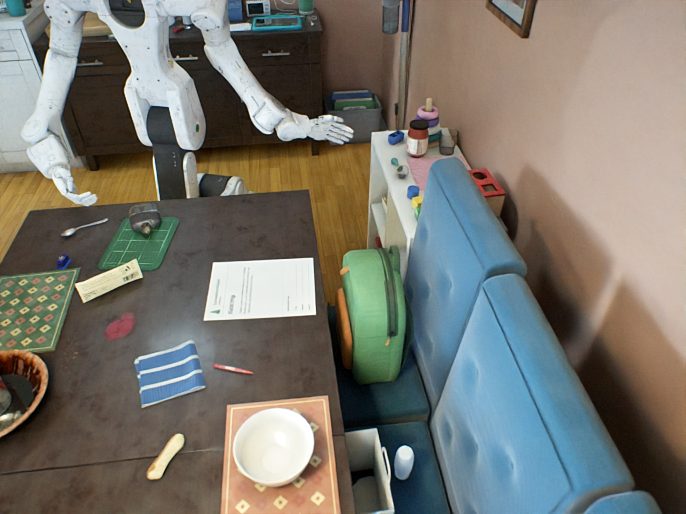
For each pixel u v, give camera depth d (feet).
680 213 3.007
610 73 3.532
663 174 3.117
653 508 2.256
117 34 5.045
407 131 6.936
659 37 3.043
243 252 4.802
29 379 3.680
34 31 8.843
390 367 4.535
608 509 2.273
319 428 3.422
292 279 4.525
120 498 3.084
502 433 2.985
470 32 5.998
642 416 3.507
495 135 5.558
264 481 2.933
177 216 5.225
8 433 3.403
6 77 8.979
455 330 4.023
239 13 9.441
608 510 2.270
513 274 3.391
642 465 3.547
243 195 5.506
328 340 4.009
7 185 10.098
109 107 9.553
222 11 4.854
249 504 3.045
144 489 3.126
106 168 10.564
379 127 11.126
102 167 10.594
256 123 5.503
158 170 6.084
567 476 2.451
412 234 5.263
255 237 4.969
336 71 11.106
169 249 4.835
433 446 4.467
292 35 9.073
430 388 4.727
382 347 4.330
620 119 3.472
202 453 3.304
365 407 4.597
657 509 2.271
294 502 3.054
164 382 3.693
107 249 4.819
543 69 4.426
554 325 4.630
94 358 3.875
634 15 3.239
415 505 3.923
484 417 3.231
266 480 3.098
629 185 3.442
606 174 3.682
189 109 5.694
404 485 4.037
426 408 4.615
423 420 4.687
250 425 3.252
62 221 5.165
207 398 3.614
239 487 3.122
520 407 2.825
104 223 5.139
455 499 3.874
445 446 4.011
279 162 10.726
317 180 10.206
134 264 4.439
